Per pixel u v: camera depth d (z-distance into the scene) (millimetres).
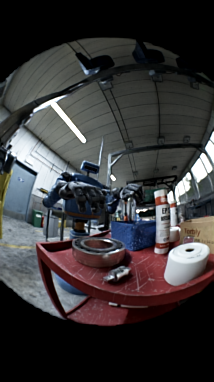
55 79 563
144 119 1936
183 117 1298
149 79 653
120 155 2497
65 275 59
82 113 1877
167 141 2513
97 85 1040
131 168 4697
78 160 4215
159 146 2035
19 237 655
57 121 1990
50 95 446
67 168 4307
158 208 231
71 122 2130
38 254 97
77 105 1586
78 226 671
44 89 720
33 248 636
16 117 209
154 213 9680
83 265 119
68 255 152
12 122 194
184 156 2971
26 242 670
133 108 1657
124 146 3206
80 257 135
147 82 762
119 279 68
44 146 2834
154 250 187
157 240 185
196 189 2765
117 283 62
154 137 2520
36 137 2337
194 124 1261
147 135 2512
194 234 108
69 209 607
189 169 3402
